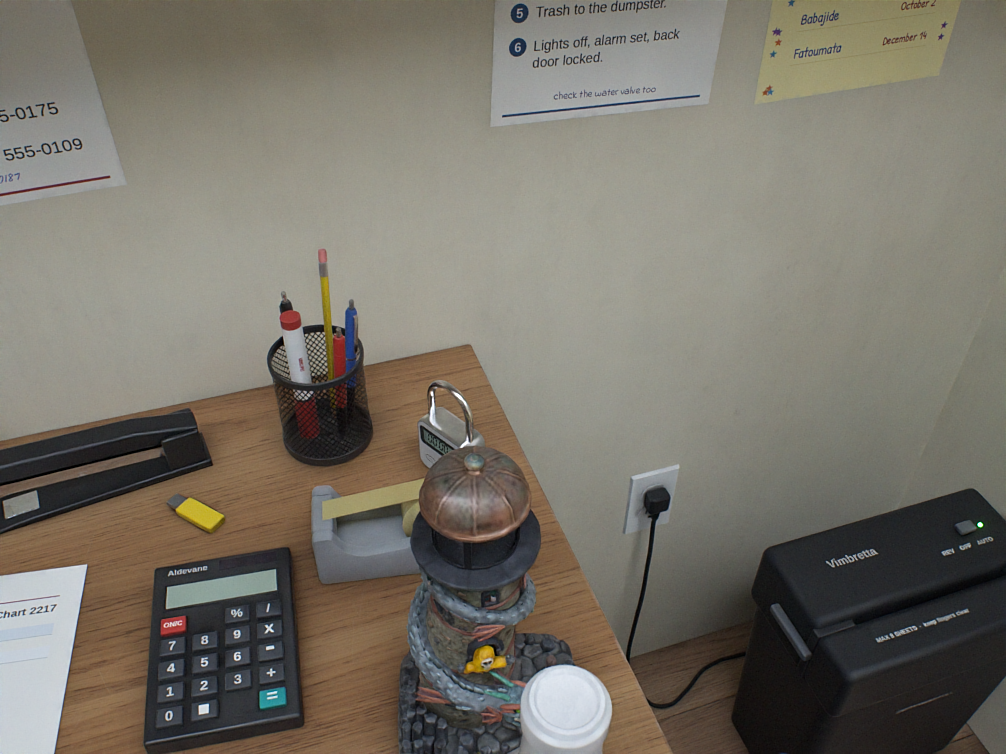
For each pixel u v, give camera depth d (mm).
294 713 619
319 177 782
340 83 735
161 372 855
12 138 679
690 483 1245
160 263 784
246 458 823
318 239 820
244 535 757
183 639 658
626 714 640
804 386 1190
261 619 675
